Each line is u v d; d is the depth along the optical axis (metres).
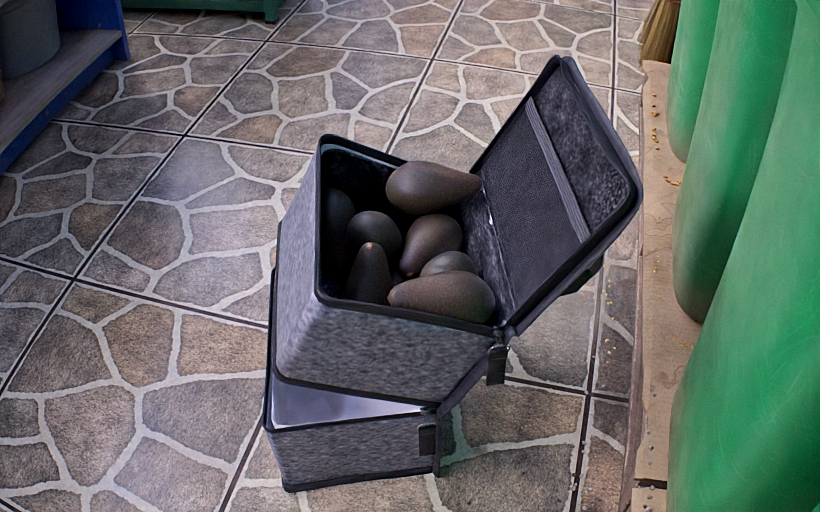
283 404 0.931
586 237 0.646
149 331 1.098
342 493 0.907
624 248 1.244
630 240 1.260
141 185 1.366
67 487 0.885
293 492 0.906
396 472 0.916
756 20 0.660
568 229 0.693
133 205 1.321
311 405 0.997
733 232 0.829
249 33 1.834
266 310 1.135
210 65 1.710
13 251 1.228
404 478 0.925
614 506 0.888
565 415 0.996
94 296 1.150
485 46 1.775
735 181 0.787
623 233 1.273
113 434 0.956
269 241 1.250
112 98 1.613
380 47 1.764
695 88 1.119
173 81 1.659
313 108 1.557
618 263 1.217
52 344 1.071
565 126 0.752
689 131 1.176
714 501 0.607
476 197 0.871
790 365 0.468
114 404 0.994
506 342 0.728
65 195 1.347
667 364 0.906
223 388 1.024
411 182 0.833
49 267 1.198
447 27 1.851
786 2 0.604
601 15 1.946
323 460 0.872
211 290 1.165
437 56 1.731
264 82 1.642
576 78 0.766
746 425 0.541
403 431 0.849
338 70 1.679
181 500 0.888
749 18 0.676
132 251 1.230
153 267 1.201
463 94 1.602
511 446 0.960
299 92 1.607
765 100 0.694
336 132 1.489
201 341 1.087
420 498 0.903
